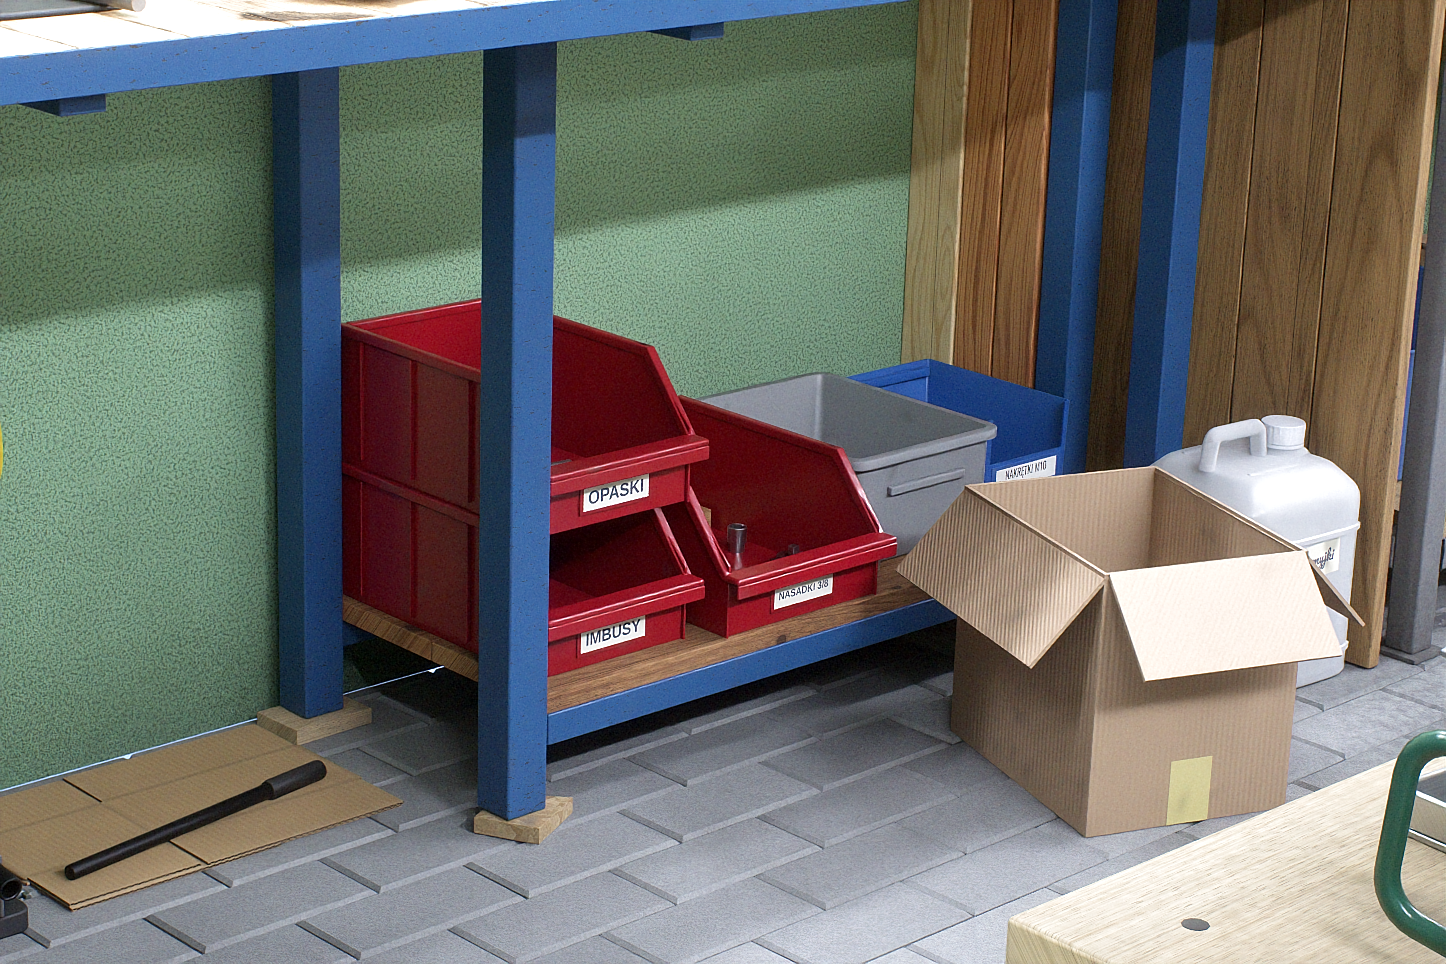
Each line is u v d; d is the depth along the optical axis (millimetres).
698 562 3197
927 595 3385
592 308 3496
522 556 2949
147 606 3171
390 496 3181
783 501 3411
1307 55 3455
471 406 3049
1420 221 3400
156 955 2764
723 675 3188
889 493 3406
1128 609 2980
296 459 3180
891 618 3350
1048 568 3065
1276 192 3522
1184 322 3579
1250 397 3605
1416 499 3542
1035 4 3608
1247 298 3581
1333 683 3510
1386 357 3451
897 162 3786
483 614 2988
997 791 3182
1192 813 3119
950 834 3074
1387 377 3456
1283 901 931
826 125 3684
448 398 3077
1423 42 3339
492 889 2918
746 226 3633
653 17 2542
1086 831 3074
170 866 2926
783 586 3194
